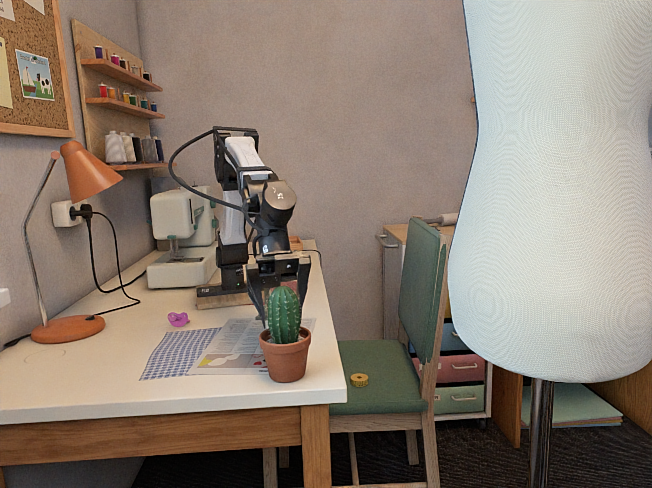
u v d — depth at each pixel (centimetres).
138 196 191.0
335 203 220.1
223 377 84.5
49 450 82.7
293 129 212.8
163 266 141.2
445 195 222.8
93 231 147.9
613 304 43.6
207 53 204.6
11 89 106.1
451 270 57.7
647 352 47.5
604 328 43.9
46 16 122.8
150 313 121.3
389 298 212.4
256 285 81.7
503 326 47.9
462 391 192.1
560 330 44.5
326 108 212.0
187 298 133.3
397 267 191.5
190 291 140.3
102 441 83.1
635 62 44.0
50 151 124.2
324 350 94.6
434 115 215.7
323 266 225.2
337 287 227.6
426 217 224.1
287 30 205.0
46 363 93.0
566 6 42.3
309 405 82.7
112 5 172.3
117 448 83.5
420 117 215.4
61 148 103.1
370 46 208.4
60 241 127.3
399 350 158.6
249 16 203.0
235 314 118.3
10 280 104.7
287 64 207.6
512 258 47.1
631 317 44.2
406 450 184.6
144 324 113.3
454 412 193.6
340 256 224.9
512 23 45.9
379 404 127.8
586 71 43.7
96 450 83.3
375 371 144.4
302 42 206.3
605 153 45.2
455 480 166.9
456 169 220.8
